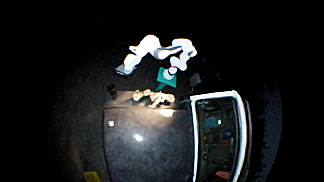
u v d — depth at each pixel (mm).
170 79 1159
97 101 1452
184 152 822
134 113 730
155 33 2413
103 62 1572
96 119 1395
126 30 1920
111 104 699
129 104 780
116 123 652
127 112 708
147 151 690
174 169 748
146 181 625
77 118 1135
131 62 400
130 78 1891
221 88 3858
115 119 655
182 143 831
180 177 770
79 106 1192
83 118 1229
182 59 710
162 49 357
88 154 1136
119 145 624
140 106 826
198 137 872
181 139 836
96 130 1358
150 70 2195
